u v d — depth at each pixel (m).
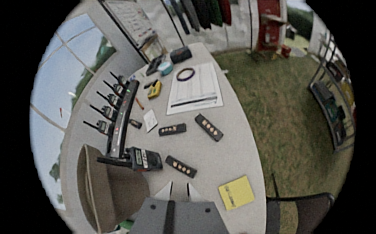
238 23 0.951
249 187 0.166
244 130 0.239
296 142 0.620
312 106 0.616
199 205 0.081
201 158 0.246
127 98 0.450
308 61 0.808
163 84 0.446
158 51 0.968
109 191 0.096
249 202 0.152
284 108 0.820
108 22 0.372
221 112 0.284
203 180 0.218
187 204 0.081
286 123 0.752
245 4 0.553
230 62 1.426
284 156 0.637
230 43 1.360
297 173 0.479
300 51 0.986
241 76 1.221
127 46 0.804
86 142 0.331
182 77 0.419
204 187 0.209
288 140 0.677
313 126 0.533
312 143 0.492
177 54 0.443
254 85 1.090
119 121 0.379
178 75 0.429
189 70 0.428
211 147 0.250
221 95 0.309
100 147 0.431
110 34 0.482
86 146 0.117
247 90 1.095
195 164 0.244
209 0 0.485
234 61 1.386
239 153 0.219
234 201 0.163
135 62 0.979
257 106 0.966
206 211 0.070
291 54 1.058
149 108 0.402
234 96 0.292
